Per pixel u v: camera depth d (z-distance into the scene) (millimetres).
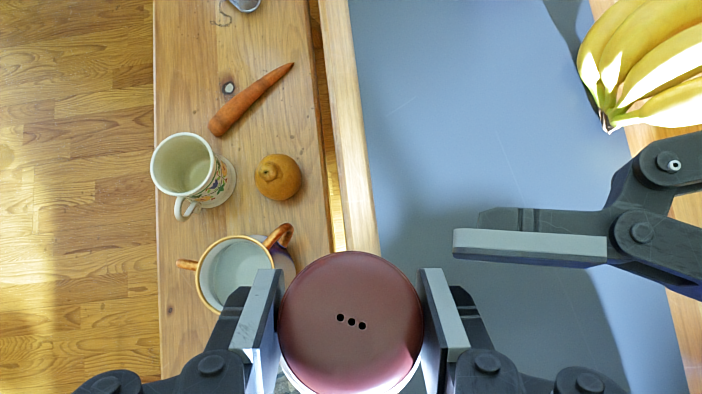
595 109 385
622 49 335
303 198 693
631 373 339
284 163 643
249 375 93
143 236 1157
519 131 385
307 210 689
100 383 81
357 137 394
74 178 1201
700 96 303
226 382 84
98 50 1282
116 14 1305
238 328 101
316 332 110
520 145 382
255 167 708
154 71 755
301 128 718
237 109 704
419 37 409
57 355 1103
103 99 1248
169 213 700
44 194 1196
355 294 114
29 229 1177
